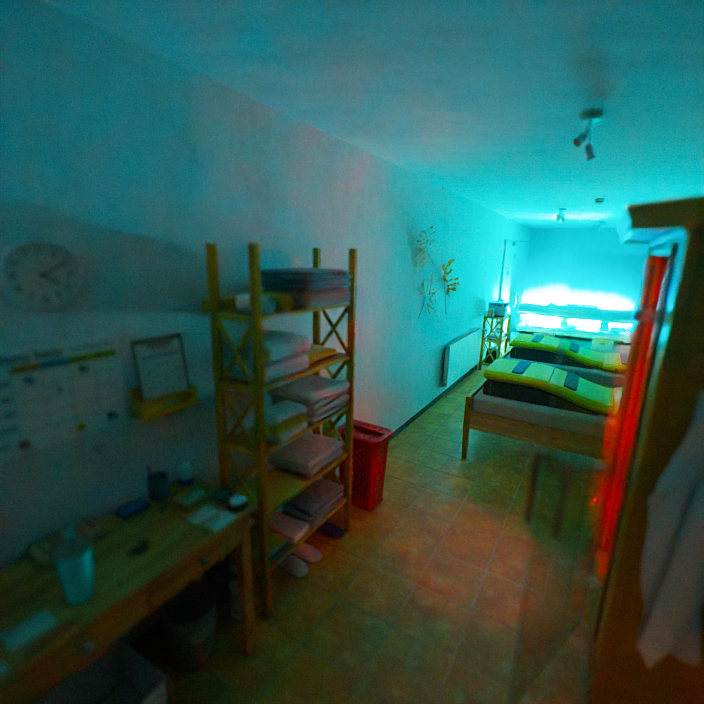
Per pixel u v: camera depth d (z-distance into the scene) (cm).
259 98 195.7
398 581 227.5
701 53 144.4
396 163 324.4
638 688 150.6
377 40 140.8
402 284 374.9
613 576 158.7
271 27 134.3
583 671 179.8
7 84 118.1
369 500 286.9
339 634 194.8
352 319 233.1
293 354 194.0
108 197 146.1
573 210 596.1
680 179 360.2
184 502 168.7
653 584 130.7
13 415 129.8
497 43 141.0
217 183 185.3
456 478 335.6
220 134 183.0
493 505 299.9
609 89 176.3
